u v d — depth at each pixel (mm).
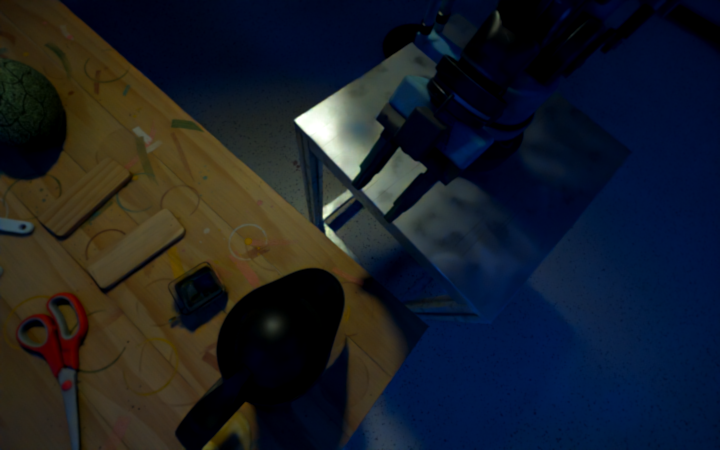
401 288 1189
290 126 1393
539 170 550
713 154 1581
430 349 1123
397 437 1018
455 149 245
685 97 1705
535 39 202
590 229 1359
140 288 402
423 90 245
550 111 601
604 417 1101
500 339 1159
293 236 445
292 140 1368
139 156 465
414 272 1216
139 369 371
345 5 1695
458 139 241
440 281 499
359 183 324
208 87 1422
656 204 1440
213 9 1591
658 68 1766
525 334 1174
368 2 1721
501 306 459
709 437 1112
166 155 470
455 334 1149
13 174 437
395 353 404
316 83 1491
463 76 215
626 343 1200
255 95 1432
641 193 1453
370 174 314
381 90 578
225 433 334
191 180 460
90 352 372
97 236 419
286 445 359
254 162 1313
